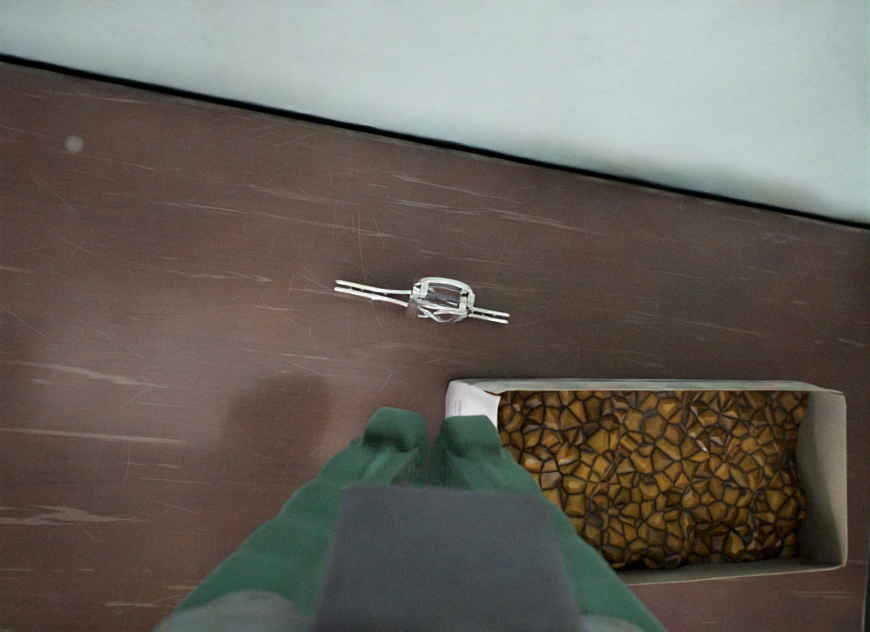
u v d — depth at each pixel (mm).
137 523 401
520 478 194
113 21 340
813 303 519
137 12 328
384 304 440
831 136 382
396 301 433
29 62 403
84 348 397
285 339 424
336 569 89
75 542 393
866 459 526
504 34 310
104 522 397
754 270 507
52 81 397
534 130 421
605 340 476
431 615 82
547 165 484
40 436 390
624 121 392
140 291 405
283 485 422
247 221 421
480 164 458
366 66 358
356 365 434
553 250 469
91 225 400
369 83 379
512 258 462
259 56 361
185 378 410
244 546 154
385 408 210
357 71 366
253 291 420
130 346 403
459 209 454
